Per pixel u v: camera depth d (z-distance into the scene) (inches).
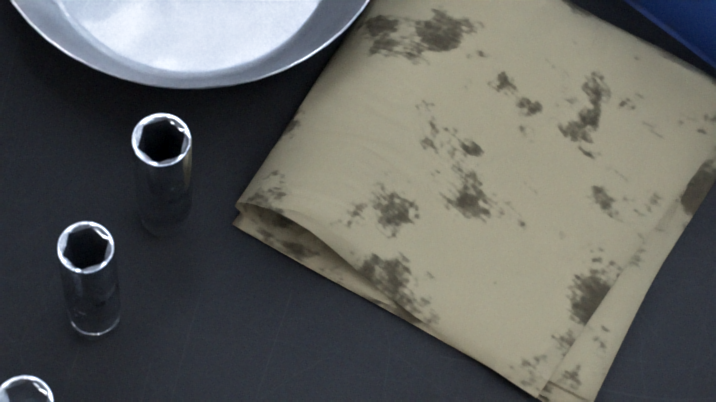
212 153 29.81
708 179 30.13
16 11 30.55
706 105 30.51
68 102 29.99
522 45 29.98
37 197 29.33
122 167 29.62
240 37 30.27
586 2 31.30
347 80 29.62
